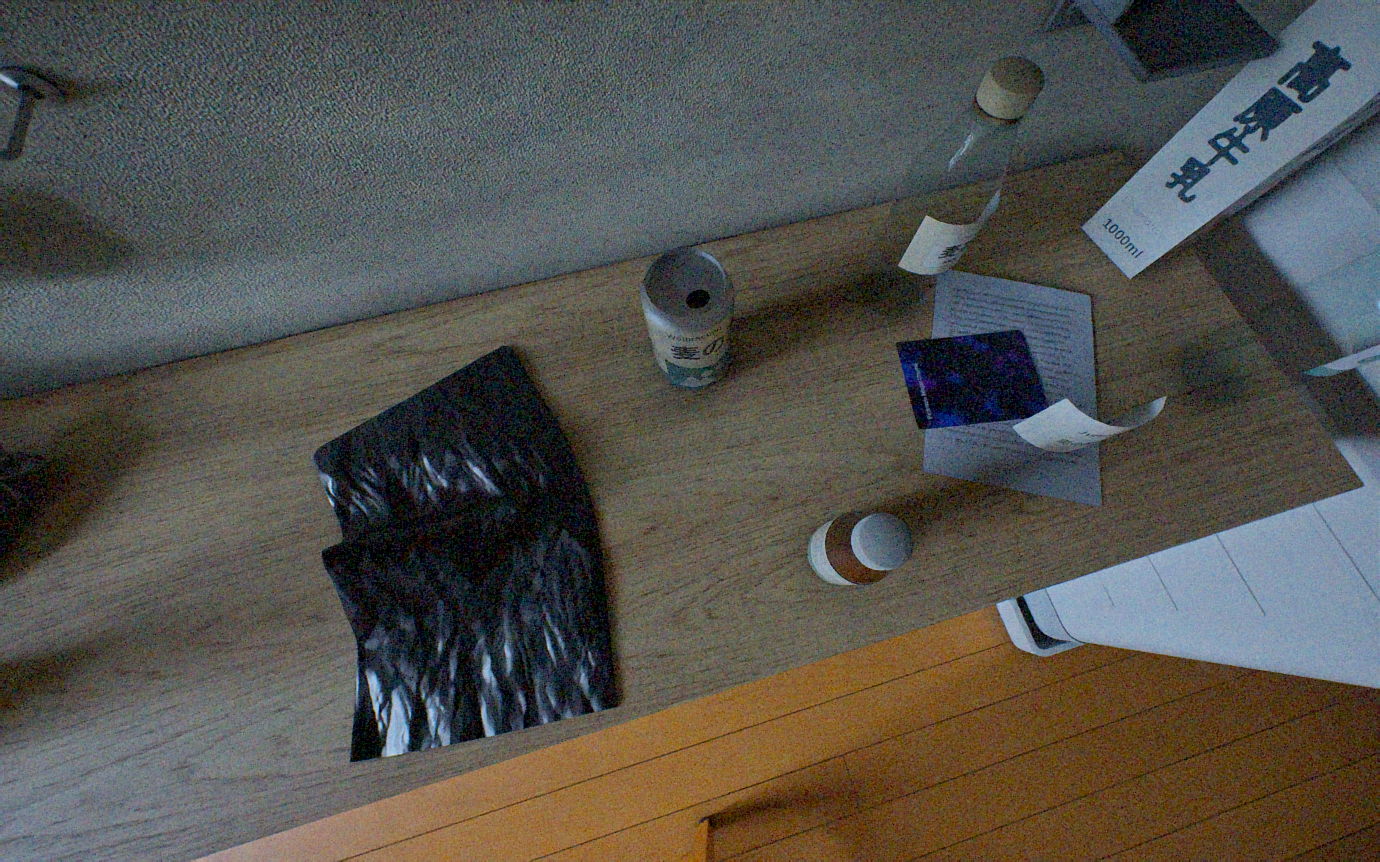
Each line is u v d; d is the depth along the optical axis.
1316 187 0.457
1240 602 0.620
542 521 0.381
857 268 0.467
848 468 0.400
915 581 0.370
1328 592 0.527
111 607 0.360
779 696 1.047
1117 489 0.395
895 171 0.461
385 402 0.417
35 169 0.269
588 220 0.413
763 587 0.368
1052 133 0.472
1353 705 1.048
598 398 0.419
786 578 0.370
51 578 0.367
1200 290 0.460
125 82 0.245
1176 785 0.997
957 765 1.007
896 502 0.390
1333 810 0.984
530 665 0.347
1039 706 1.044
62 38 0.224
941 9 0.326
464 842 0.958
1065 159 0.515
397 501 0.386
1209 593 0.656
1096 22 0.325
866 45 0.335
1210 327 0.447
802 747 1.016
